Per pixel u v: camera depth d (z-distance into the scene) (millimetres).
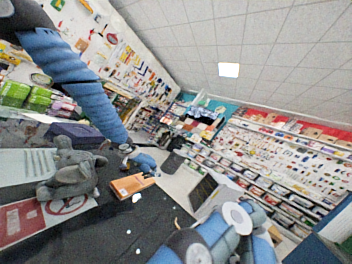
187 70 4191
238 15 1804
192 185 2563
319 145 3524
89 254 286
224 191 1565
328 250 1115
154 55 4144
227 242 80
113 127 334
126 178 586
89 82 251
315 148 3548
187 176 2930
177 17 2285
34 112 960
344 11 1317
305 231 2066
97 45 2645
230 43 2351
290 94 3092
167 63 4316
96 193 431
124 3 2496
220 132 5278
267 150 4290
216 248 75
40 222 305
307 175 3666
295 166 3869
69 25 2188
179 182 2444
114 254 306
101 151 803
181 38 2787
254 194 2554
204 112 4699
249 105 4725
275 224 2229
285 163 4003
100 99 279
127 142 399
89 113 289
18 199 334
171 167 2561
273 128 4245
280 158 4075
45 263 245
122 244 335
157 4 2197
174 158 2550
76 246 291
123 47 3004
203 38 2513
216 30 2204
